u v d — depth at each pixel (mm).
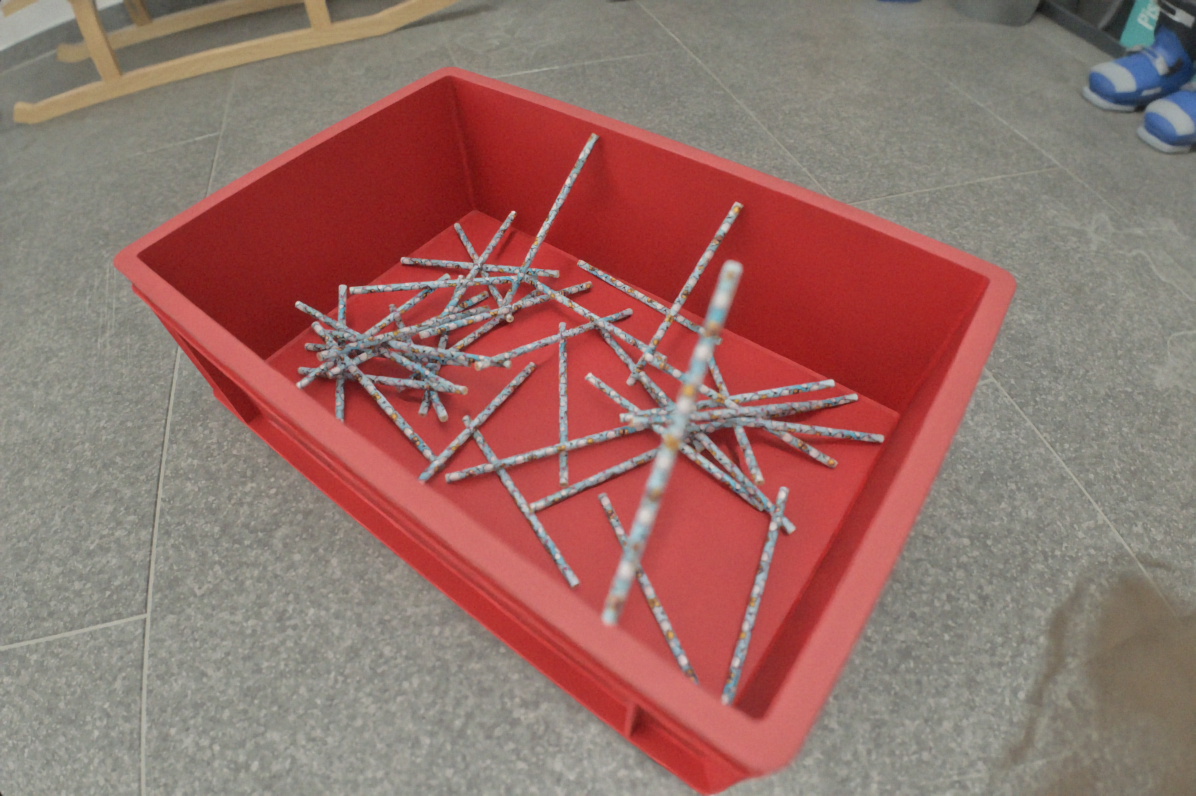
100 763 362
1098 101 889
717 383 522
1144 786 338
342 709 392
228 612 431
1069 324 597
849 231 438
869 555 278
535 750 377
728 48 993
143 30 1123
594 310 606
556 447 491
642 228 563
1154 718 365
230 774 364
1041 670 395
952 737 373
